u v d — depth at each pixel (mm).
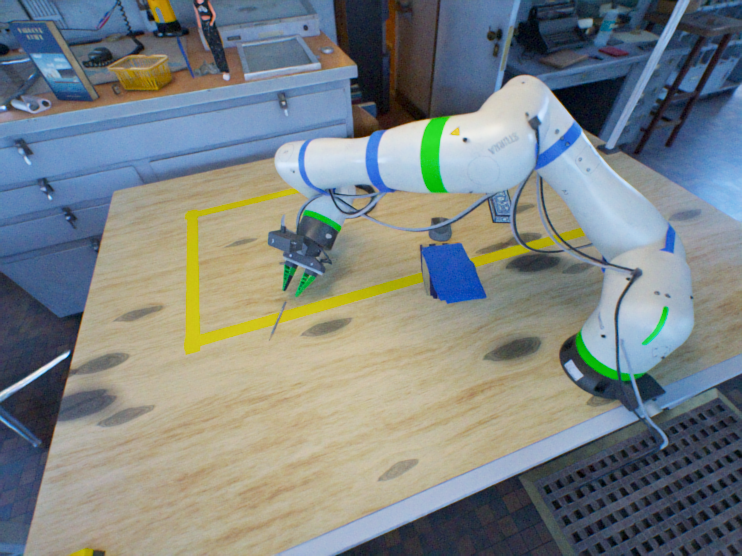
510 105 522
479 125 507
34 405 1541
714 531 1159
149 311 914
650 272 610
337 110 1510
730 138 2820
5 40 1739
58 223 1449
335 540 580
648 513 1189
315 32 1671
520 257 992
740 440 1329
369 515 602
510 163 496
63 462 675
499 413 705
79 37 1818
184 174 1477
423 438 679
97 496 634
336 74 1378
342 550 603
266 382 769
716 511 1194
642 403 648
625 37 2292
